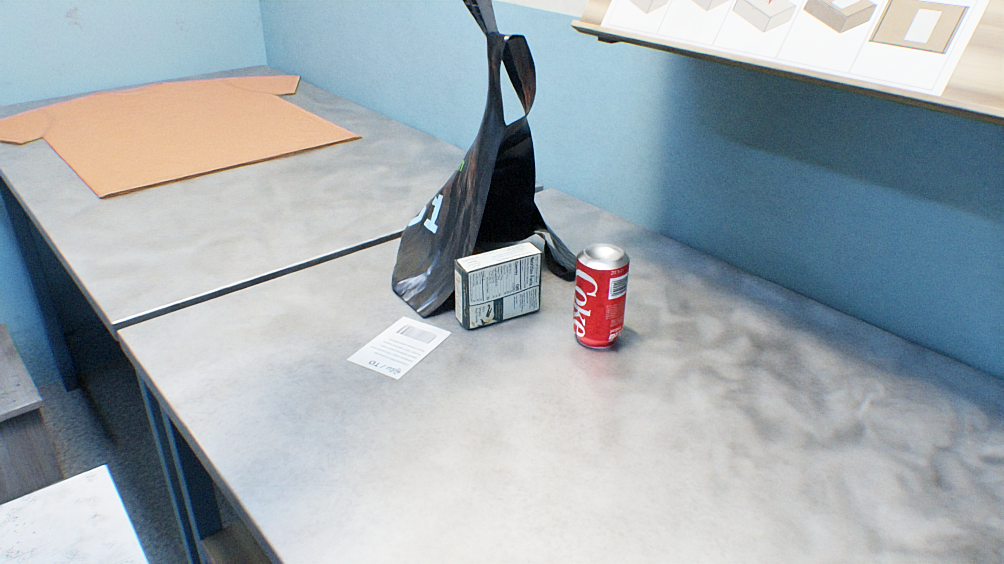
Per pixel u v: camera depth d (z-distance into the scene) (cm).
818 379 88.0
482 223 115.1
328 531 67.9
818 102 97.0
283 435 79.2
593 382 87.3
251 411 82.6
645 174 123.3
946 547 66.5
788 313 100.7
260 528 68.2
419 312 100.2
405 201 133.2
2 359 186.0
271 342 94.3
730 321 98.9
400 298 103.8
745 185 109.2
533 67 98.0
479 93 150.4
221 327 97.3
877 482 73.4
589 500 71.3
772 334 96.3
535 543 66.8
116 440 197.5
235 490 72.3
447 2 149.5
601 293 88.8
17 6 180.1
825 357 91.9
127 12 195.5
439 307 101.8
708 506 70.7
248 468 74.9
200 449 77.7
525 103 100.7
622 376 88.4
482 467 75.1
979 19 67.8
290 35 206.9
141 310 100.9
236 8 212.5
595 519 69.2
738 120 106.9
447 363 90.5
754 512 70.0
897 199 93.0
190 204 131.7
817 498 71.6
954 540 67.2
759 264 111.5
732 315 100.2
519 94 101.4
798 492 72.3
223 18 211.3
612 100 123.9
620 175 127.7
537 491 72.3
